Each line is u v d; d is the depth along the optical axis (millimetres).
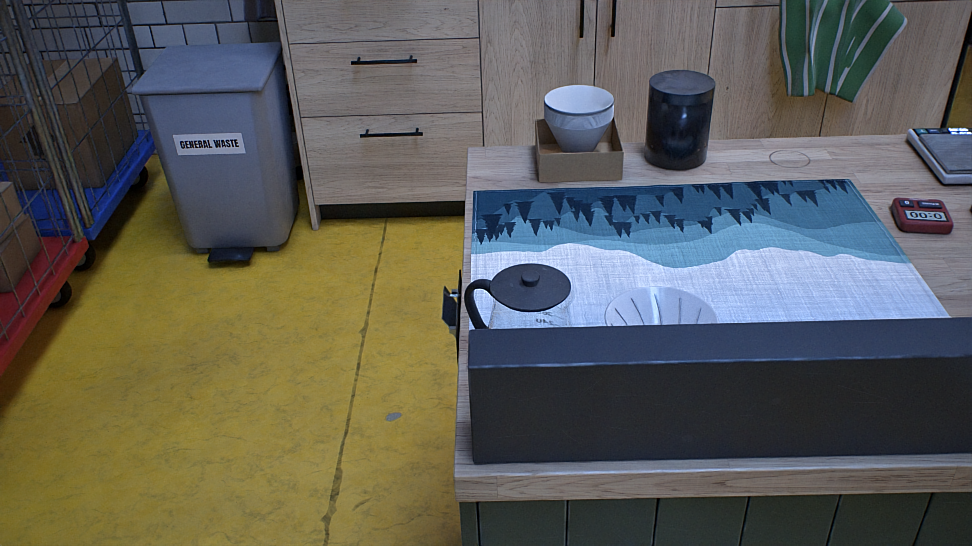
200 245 2970
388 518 2050
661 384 860
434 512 2060
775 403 874
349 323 2664
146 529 2048
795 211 1312
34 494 2148
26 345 2630
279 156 2877
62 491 2153
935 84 2798
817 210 1313
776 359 844
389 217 3159
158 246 3059
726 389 864
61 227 2782
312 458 2214
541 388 864
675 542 1022
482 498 930
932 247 1225
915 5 2659
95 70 3047
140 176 3361
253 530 2035
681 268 1200
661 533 1013
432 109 2853
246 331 2649
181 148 2754
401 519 2047
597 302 1145
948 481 912
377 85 2808
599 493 925
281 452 2235
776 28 2700
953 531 1009
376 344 2577
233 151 2759
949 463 902
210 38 3371
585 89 1446
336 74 2788
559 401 873
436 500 2089
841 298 1132
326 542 2000
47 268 2592
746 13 2674
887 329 874
